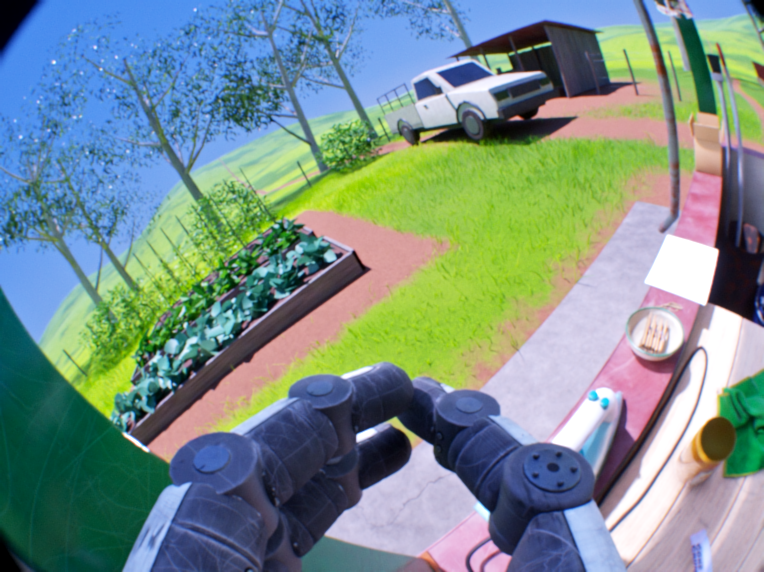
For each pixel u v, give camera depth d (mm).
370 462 100
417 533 1005
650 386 350
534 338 1535
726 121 488
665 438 322
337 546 183
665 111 953
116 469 72
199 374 2571
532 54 8553
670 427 328
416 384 120
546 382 1305
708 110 570
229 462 55
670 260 487
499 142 4892
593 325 1397
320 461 74
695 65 482
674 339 360
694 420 305
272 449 64
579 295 1594
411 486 1196
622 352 421
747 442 197
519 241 2214
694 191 586
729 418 248
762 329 286
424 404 110
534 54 8400
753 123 1724
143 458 93
